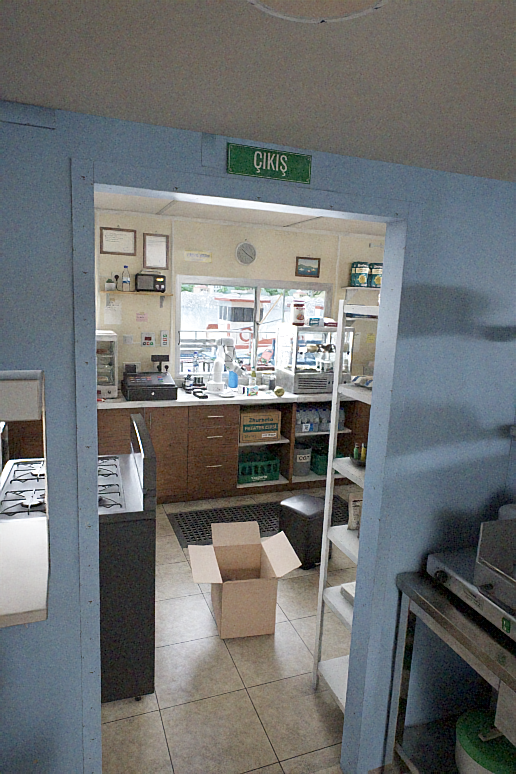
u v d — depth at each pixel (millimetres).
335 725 2192
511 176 1579
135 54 872
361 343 5389
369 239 5197
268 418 4585
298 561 2761
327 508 2227
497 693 1938
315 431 4809
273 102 1061
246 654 2599
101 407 3952
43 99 1103
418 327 1623
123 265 4398
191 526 3964
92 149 1200
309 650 2649
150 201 3791
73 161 1185
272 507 4388
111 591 2108
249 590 2685
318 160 1403
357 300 5277
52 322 1238
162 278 4399
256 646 2661
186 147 1274
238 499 4550
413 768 1753
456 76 900
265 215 4211
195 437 4298
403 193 1515
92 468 1331
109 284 4252
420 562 1811
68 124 1173
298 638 2738
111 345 4432
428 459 1737
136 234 4389
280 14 714
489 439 1821
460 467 1796
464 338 1697
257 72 921
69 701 1434
